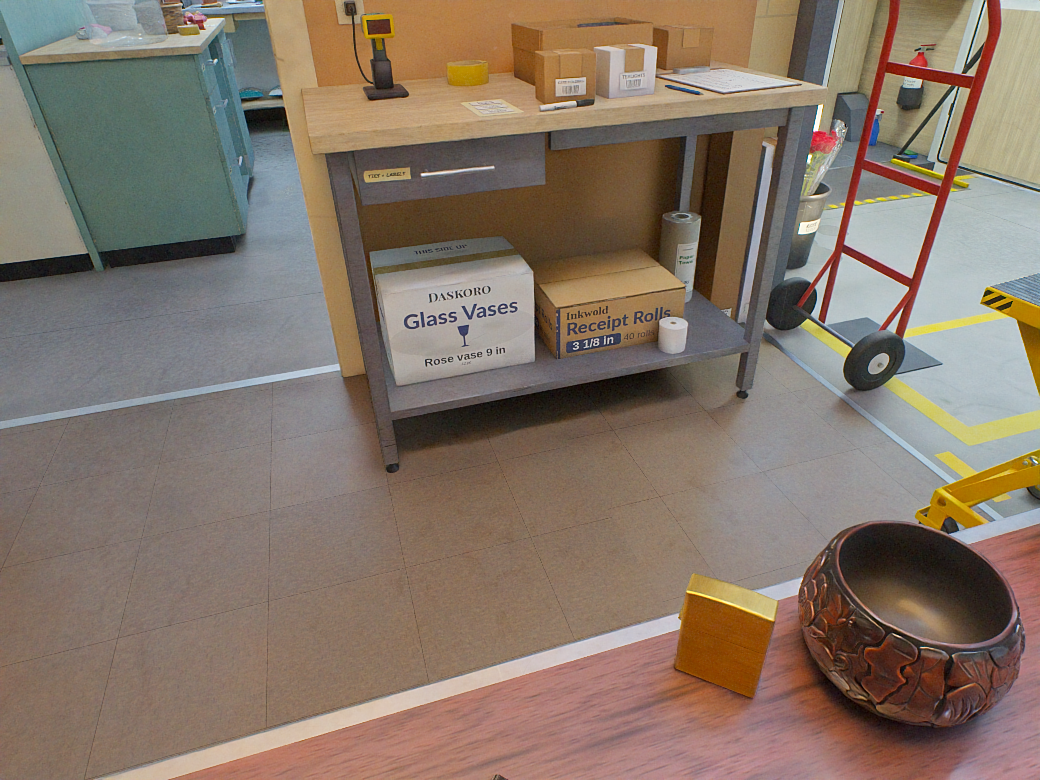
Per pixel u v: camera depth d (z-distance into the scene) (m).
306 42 1.736
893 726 0.298
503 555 1.586
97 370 2.356
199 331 2.582
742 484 1.771
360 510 1.727
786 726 0.299
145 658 1.378
